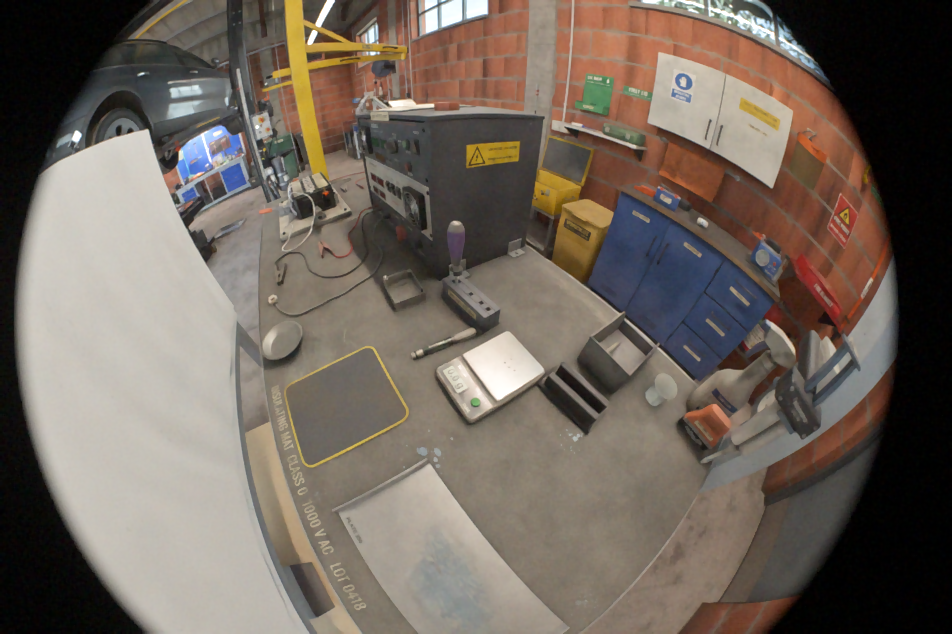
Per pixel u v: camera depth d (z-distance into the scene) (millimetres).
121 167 134
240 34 896
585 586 219
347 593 219
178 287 346
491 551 274
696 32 396
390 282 649
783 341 192
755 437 155
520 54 1544
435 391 456
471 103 2391
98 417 78
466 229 592
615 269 1567
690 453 333
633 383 449
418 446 389
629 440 373
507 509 319
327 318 576
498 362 462
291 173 4383
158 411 196
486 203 572
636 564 225
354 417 416
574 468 354
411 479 349
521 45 1466
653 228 1198
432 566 259
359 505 316
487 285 645
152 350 224
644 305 1466
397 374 479
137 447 127
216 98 1583
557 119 1719
